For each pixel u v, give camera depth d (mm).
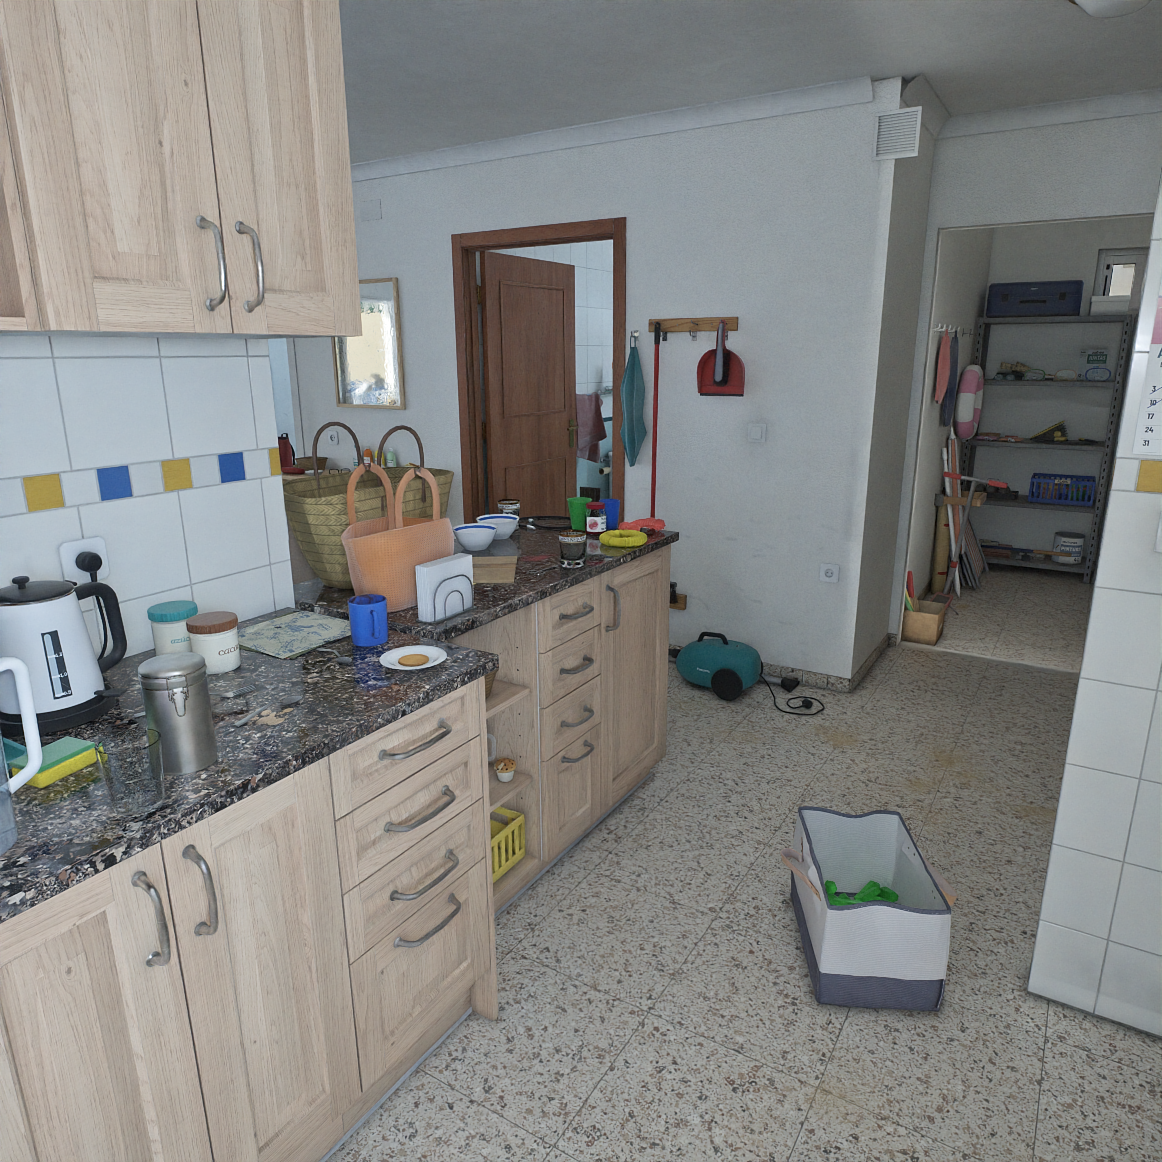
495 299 4505
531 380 4887
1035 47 2797
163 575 1705
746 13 2514
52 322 1170
